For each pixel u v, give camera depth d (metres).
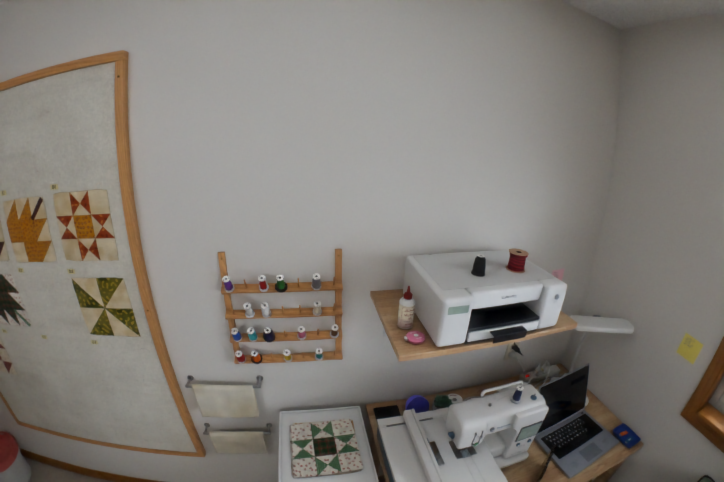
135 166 0.810
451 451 0.907
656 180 0.922
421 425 1.026
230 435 1.112
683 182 0.802
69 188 0.752
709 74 0.611
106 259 0.844
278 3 0.753
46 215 0.752
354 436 1.034
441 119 0.948
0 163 0.652
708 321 0.688
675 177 0.835
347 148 0.924
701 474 0.541
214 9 0.721
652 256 0.955
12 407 0.910
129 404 1.022
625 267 1.090
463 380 1.322
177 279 0.941
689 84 0.705
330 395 1.202
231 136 0.848
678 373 0.778
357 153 0.934
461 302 0.735
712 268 0.690
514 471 0.873
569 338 1.406
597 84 1.009
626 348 1.050
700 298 0.731
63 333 0.878
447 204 1.040
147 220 0.866
